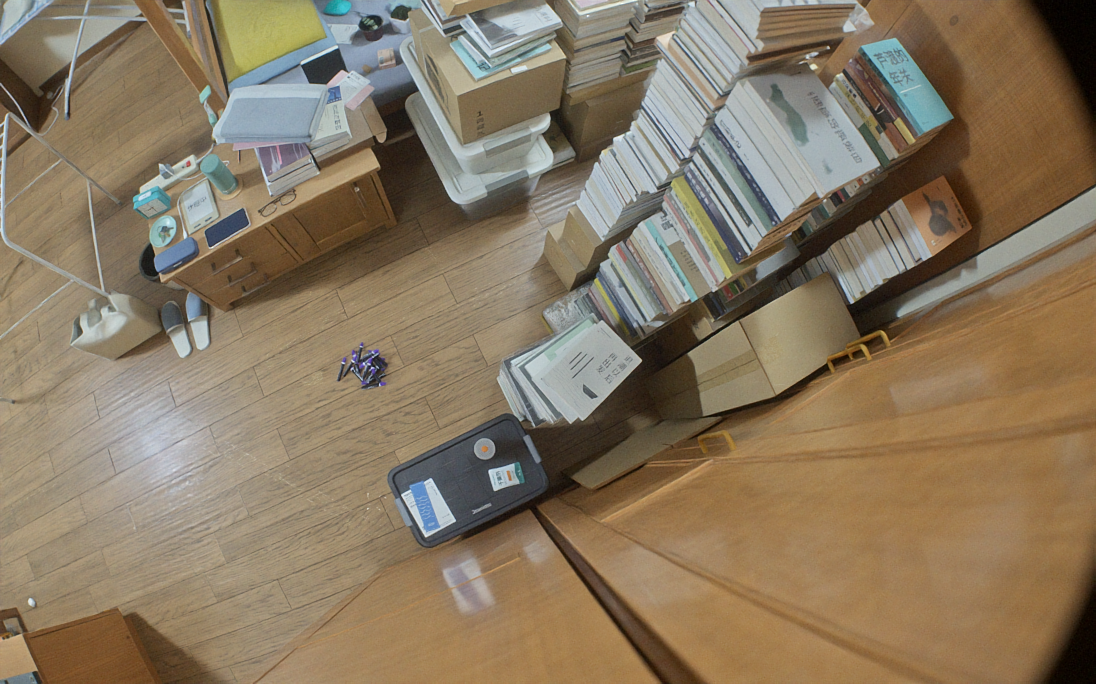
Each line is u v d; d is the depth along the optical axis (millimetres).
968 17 659
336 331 2125
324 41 1914
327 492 2014
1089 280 386
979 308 709
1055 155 614
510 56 1404
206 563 1955
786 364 1184
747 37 704
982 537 221
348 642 820
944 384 531
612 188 1432
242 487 2015
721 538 541
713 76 838
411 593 1090
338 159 1704
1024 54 572
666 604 423
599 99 1867
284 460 2035
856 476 467
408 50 1755
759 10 632
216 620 1911
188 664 1868
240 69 1868
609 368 1456
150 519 1984
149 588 1927
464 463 1749
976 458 312
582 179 2238
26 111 2239
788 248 1274
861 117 928
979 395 396
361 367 2069
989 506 242
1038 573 153
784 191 837
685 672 330
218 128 1530
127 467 2023
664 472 1194
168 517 1988
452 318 2132
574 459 2035
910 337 911
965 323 691
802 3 624
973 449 329
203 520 1988
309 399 2078
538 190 2228
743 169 909
